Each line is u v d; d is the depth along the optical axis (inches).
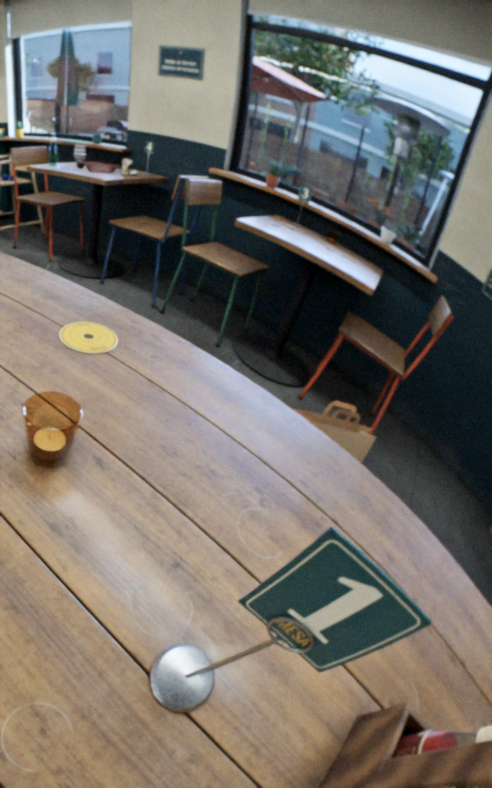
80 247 112.82
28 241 117.43
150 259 100.05
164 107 64.52
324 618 5.15
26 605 13.28
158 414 19.20
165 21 43.89
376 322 54.76
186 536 14.62
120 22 52.38
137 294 89.49
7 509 15.94
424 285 39.82
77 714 10.73
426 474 48.78
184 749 9.55
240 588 12.95
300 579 5.33
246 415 19.01
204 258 65.13
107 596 13.30
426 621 3.18
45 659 11.99
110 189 95.26
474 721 5.69
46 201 92.79
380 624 4.06
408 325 47.72
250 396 20.04
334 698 9.43
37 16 65.04
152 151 71.48
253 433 18.12
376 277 41.07
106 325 25.01
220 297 88.31
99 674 11.53
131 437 18.22
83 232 114.28
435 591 10.79
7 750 10.11
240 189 65.31
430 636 9.52
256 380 66.56
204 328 78.92
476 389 36.78
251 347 72.13
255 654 11.24
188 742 9.68
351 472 16.05
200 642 11.84
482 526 38.30
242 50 39.02
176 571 13.70
